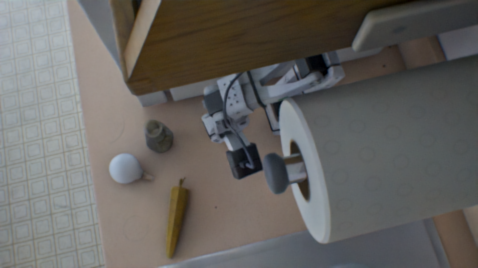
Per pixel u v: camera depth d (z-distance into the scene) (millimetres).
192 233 742
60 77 1833
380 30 280
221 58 285
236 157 614
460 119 251
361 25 288
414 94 261
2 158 1736
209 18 236
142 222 749
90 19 504
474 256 721
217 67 296
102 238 743
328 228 258
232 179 767
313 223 289
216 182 766
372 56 830
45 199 1685
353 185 246
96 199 762
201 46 263
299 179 276
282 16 253
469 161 251
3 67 1852
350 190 247
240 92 570
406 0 270
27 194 1692
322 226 265
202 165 776
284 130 316
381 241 729
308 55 313
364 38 287
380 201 252
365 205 251
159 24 230
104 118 805
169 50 258
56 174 1712
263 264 722
